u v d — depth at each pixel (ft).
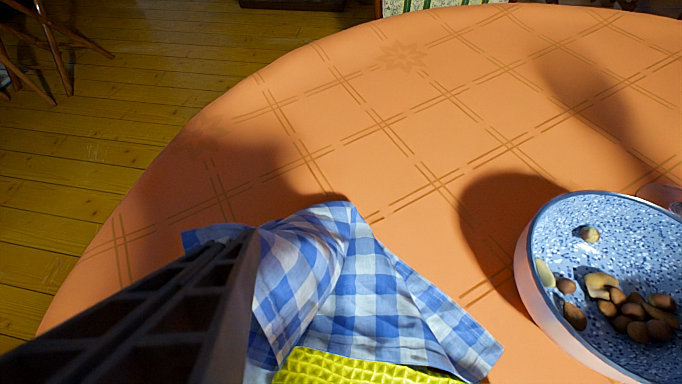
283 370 0.646
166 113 5.080
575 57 1.348
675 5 6.069
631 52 1.345
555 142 1.078
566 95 1.212
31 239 3.834
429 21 1.554
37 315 3.284
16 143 4.872
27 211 4.088
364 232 0.886
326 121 1.207
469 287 0.811
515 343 0.730
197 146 1.150
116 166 4.462
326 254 0.589
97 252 0.916
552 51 1.383
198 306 0.198
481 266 0.841
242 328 0.206
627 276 0.752
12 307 3.351
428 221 0.929
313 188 1.025
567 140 1.080
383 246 0.887
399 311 0.718
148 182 1.065
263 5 6.906
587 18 1.499
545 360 0.707
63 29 5.181
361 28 1.529
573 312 0.702
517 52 1.394
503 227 0.904
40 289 3.450
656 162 1.004
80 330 0.179
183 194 1.042
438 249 0.876
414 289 0.808
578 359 0.585
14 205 4.159
